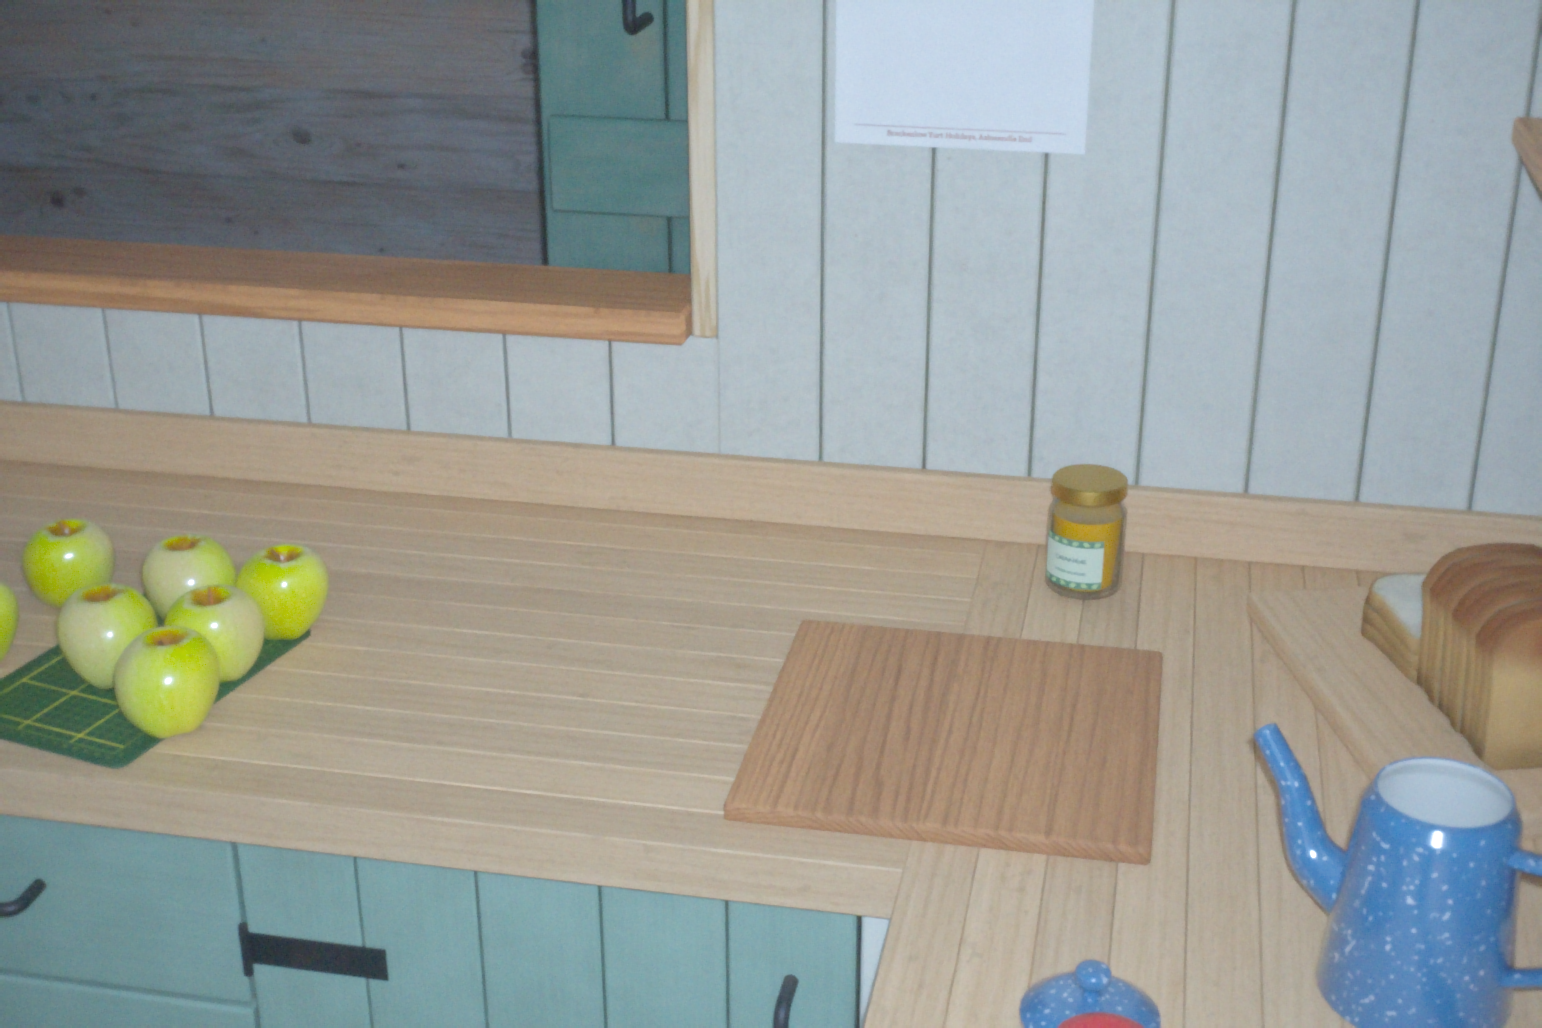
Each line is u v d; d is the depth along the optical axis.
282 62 2.614
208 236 2.735
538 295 1.819
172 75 2.649
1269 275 1.686
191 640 1.477
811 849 1.358
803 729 1.477
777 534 1.827
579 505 1.880
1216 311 1.704
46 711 1.523
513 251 2.657
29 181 2.761
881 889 1.344
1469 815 1.204
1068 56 1.643
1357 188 1.640
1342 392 1.711
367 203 2.675
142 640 1.475
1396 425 1.713
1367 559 1.749
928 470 1.809
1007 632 1.650
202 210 2.724
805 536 1.823
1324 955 1.207
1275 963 1.241
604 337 1.791
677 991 1.437
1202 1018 1.192
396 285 1.847
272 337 1.891
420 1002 1.488
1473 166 1.615
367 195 2.671
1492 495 1.721
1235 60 1.619
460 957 1.463
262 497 1.905
